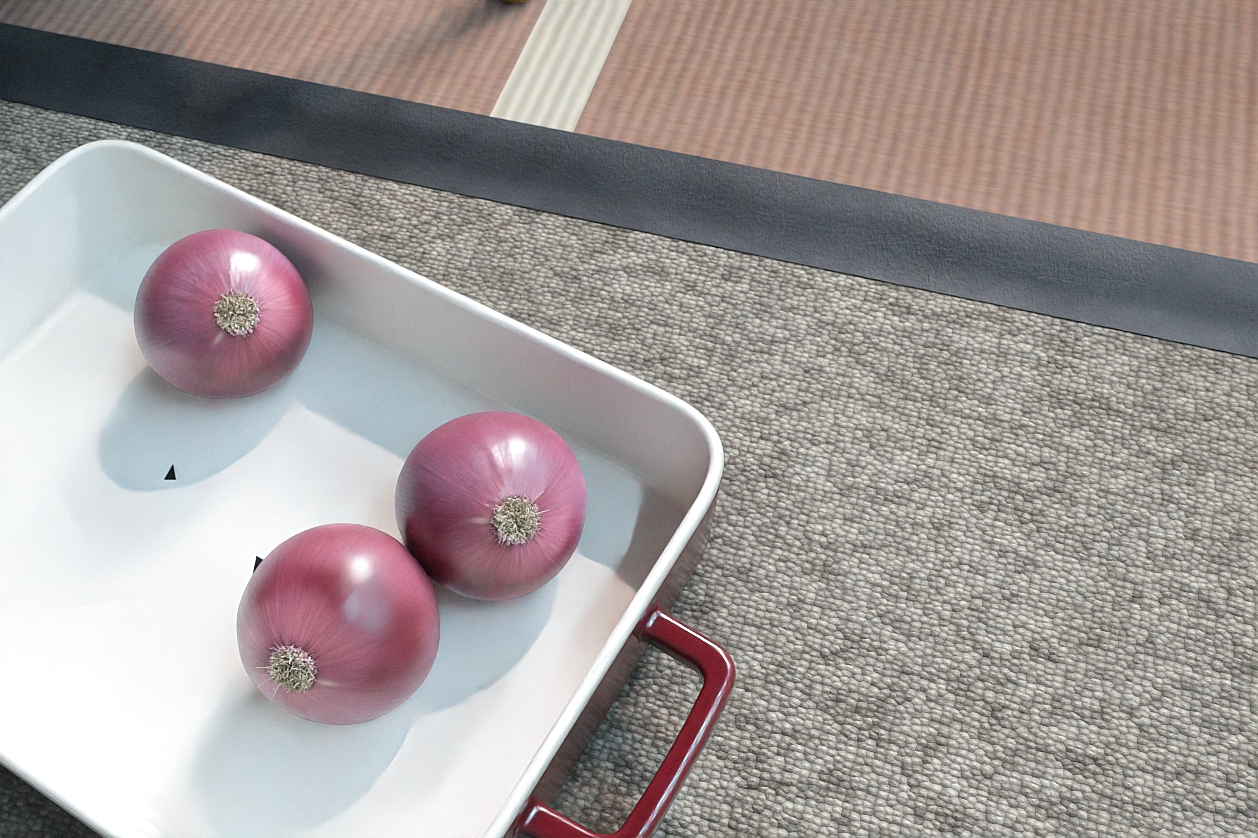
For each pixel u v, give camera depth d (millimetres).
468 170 644
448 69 679
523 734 476
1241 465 532
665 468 519
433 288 516
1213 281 577
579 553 516
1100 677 485
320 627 428
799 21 687
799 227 612
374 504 533
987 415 551
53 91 691
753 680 491
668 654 455
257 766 475
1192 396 551
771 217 614
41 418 566
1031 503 527
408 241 621
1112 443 541
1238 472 530
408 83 675
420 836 458
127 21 714
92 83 691
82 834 471
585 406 517
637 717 485
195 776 474
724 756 476
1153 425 544
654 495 529
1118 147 626
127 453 553
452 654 495
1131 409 549
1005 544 517
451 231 624
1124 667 487
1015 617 500
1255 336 566
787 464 543
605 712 471
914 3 690
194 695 491
